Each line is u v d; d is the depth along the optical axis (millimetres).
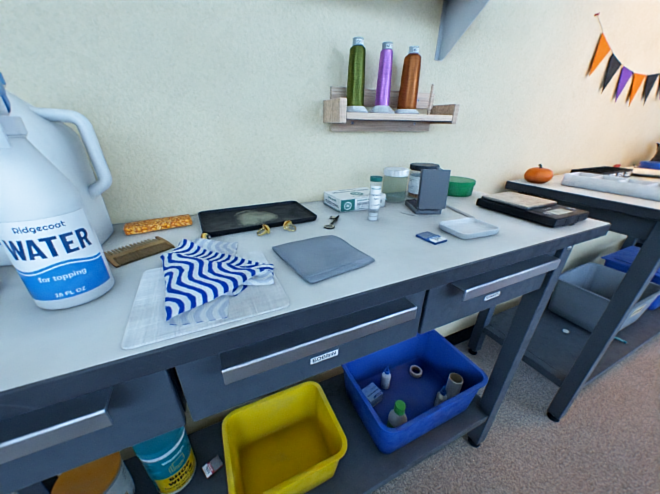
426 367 1081
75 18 439
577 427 1071
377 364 1029
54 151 380
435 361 1053
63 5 428
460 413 915
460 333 1434
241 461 774
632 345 1207
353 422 883
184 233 523
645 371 1320
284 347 350
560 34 896
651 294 1318
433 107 781
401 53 692
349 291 349
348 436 844
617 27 1002
